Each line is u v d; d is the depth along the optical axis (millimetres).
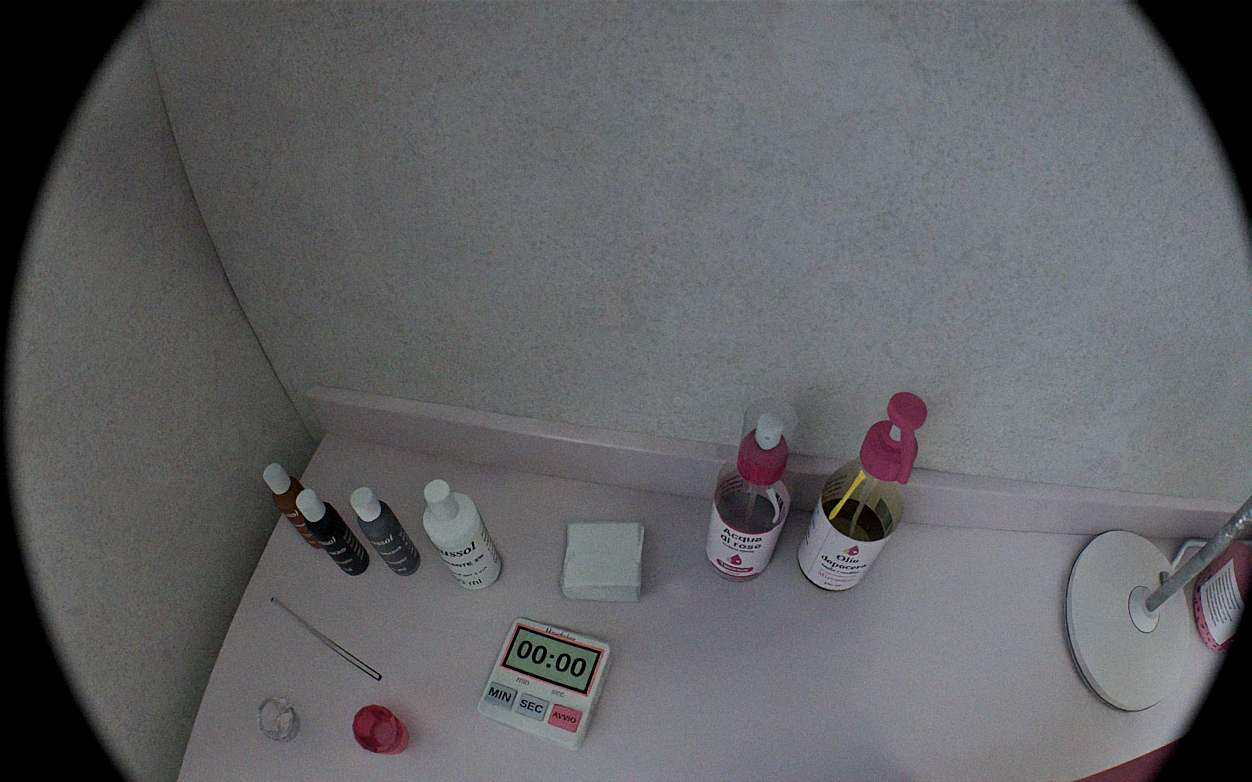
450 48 230
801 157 246
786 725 316
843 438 380
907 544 400
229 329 390
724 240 289
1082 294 252
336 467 455
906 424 266
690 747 310
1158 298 233
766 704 327
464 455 454
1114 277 237
